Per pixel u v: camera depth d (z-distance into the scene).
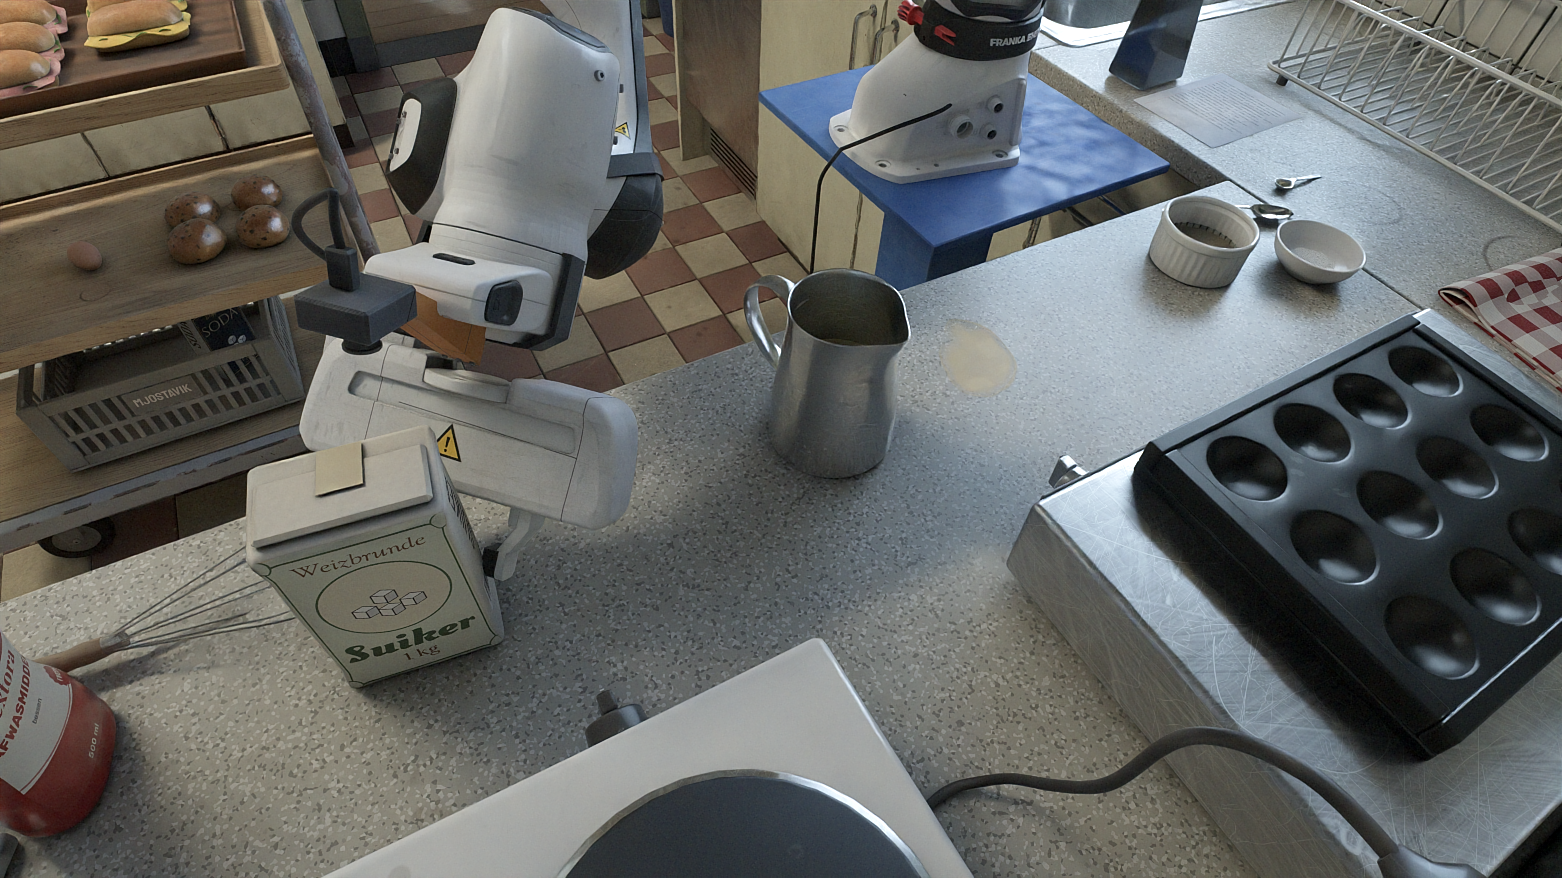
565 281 0.459
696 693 0.493
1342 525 0.464
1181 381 0.689
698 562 0.552
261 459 1.498
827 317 0.599
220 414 1.477
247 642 0.498
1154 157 0.917
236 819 0.432
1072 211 1.191
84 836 0.421
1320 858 0.380
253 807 0.437
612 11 0.587
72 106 1.005
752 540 0.566
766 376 0.669
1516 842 0.373
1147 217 0.847
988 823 0.451
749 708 0.411
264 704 0.474
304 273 1.311
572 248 0.465
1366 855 0.367
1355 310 0.764
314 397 0.482
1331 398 0.527
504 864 0.359
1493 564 0.453
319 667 0.491
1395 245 0.839
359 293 0.353
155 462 1.446
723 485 0.595
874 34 1.451
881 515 0.585
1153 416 0.661
